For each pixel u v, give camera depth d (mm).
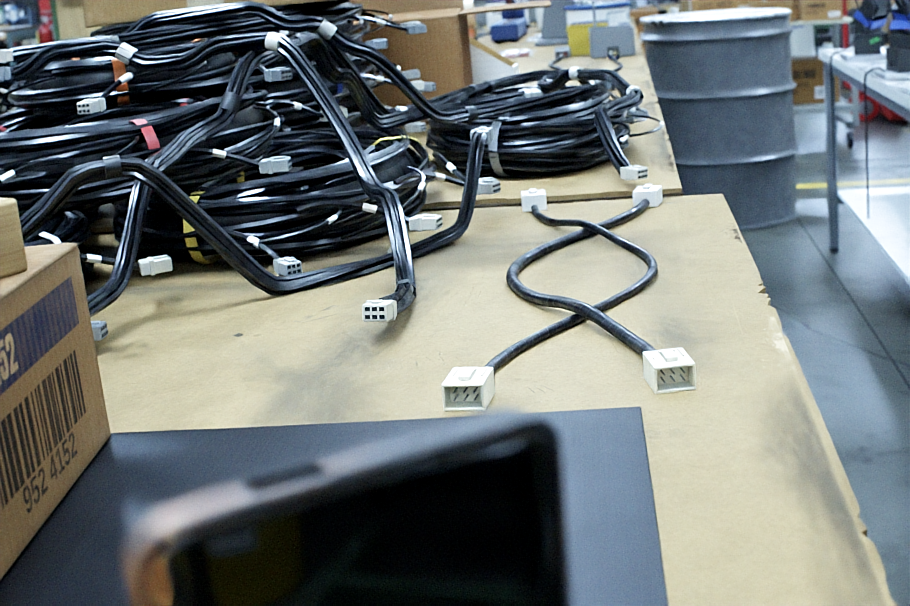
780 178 5078
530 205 1248
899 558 2268
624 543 521
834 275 4266
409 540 204
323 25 1290
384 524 201
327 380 781
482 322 877
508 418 213
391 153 1209
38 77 1194
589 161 1438
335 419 710
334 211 1140
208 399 765
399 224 1015
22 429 574
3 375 558
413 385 757
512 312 895
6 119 1260
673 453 616
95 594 515
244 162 1098
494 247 1106
